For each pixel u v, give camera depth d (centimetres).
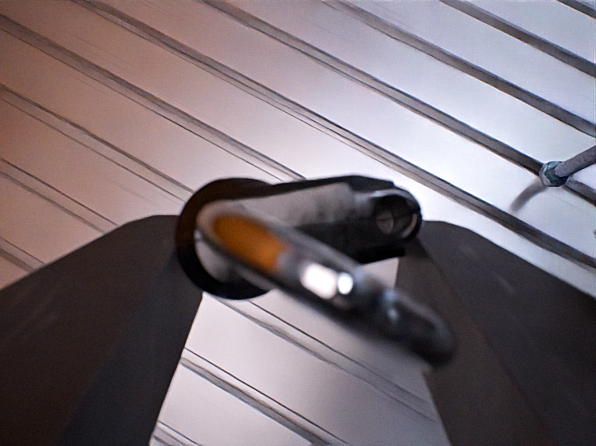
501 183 27.1
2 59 28.4
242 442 24.1
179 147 27.3
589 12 30.1
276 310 25.5
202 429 24.2
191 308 9.3
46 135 27.4
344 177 7.6
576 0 29.8
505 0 29.6
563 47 28.9
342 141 27.7
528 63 28.7
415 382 24.8
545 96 28.2
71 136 28.7
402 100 29.0
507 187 27.0
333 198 7.5
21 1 29.2
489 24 30.2
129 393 5.7
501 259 7.9
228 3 29.4
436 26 29.2
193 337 25.1
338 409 24.5
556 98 28.2
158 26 29.0
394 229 8.5
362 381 25.0
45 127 27.5
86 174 26.9
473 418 5.9
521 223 26.7
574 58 29.1
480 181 27.1
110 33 28.8
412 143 27.5
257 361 24.9
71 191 26.7
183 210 7.6
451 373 6.7
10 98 29.2
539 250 26.3
